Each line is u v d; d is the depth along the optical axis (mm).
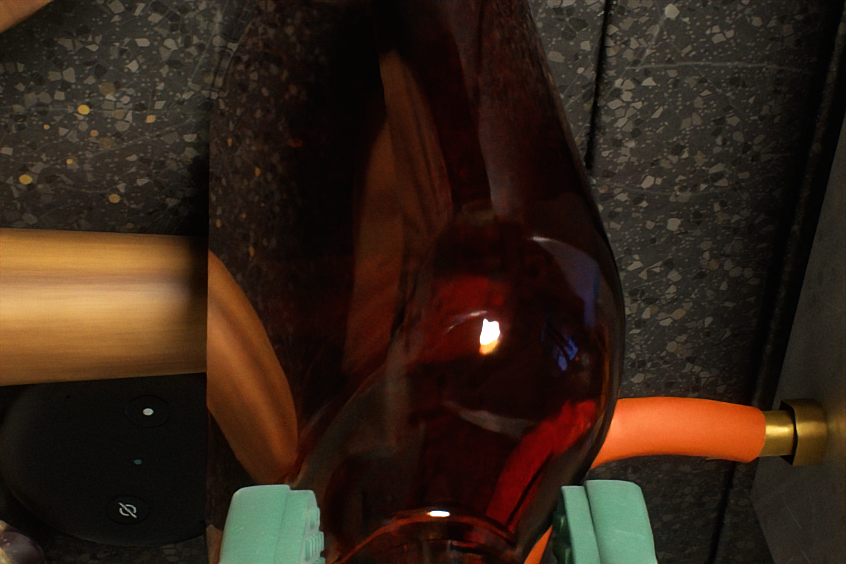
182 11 362
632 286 432
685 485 486
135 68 370
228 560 191
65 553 475
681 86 391
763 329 452
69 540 471
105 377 384
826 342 387
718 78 391
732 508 497
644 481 483
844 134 370
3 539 451
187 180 393
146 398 419
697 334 446
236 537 196
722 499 494
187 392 419
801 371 406
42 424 421
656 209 415
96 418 421
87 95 374
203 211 399
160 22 363
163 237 386
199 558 483
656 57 385
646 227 419
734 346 451
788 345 416
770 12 380
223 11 363
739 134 403
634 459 476
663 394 460
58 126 378
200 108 379
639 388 457
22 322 367
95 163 386
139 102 377
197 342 377
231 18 365
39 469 431
